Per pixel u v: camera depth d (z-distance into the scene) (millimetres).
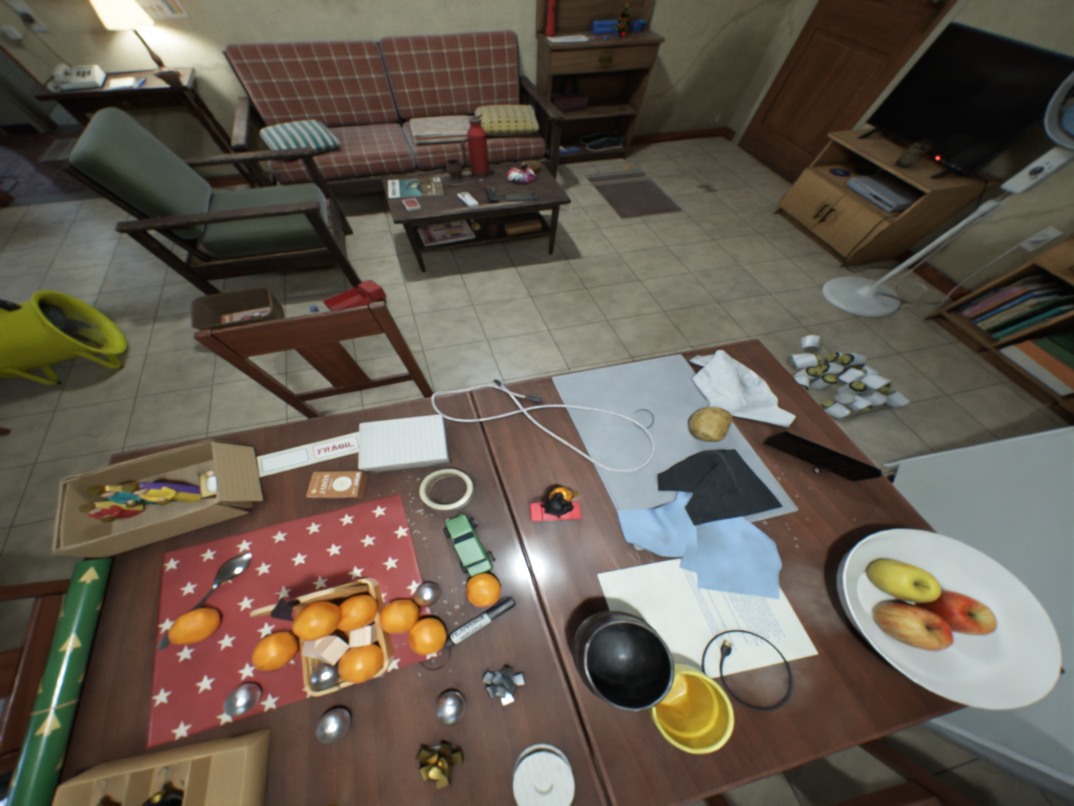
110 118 1421
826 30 2212
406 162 2150
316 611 493
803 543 657
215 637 573
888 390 1639
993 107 1538
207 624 550
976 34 1519
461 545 604
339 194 2217
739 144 2983
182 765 494
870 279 2134
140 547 643
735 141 3006
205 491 668
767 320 1949
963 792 999
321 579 618
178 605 596
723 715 468
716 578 622
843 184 2059
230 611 592
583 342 1855
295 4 1877
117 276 2092
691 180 2713
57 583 753
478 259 2201
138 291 2027
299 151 1808
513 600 600
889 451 1544
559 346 1839
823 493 706
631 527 664
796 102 2489
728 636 579
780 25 2431
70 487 624
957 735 797
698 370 864
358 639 540
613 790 486
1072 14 1445
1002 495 1031
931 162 1823
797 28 2337
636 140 2969
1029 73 1428
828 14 2167
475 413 796
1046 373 1623
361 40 1972
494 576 624
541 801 466
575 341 1858
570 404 808
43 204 2473
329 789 485
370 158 2093
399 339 879
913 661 541
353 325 806
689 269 2168
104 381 1702
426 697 537
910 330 1919
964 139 1643
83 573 587
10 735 625
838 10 2118
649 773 496
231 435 762
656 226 2398
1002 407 1667
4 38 1774
